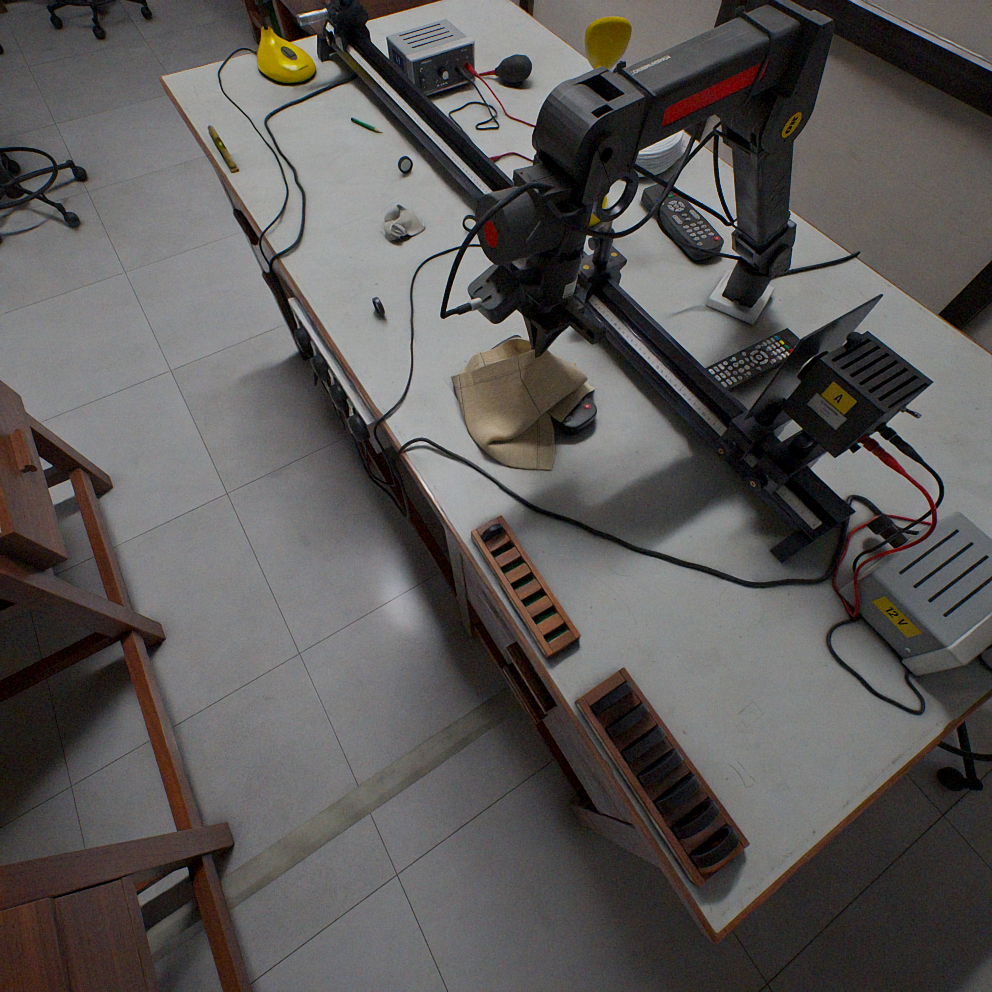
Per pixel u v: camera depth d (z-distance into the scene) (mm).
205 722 1425
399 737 1410
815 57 510
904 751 606
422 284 943
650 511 741
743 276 861
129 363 1986
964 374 856
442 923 1235
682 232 971
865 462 780
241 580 1605
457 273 957
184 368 1978
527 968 1200
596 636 661
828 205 1575
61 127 2658
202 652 1508
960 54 1185
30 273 2195
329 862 1286
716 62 478
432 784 1361
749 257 814
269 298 2146
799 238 1003
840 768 597
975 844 1316
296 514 1707
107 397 1914
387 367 856
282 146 1126
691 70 474
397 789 1352
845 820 575
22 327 2061
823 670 645
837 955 1217
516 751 1397
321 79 1245
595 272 813
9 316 2086
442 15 1388
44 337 2040
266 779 1365
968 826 1332
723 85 497
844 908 1256
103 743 1402
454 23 1370
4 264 2217
